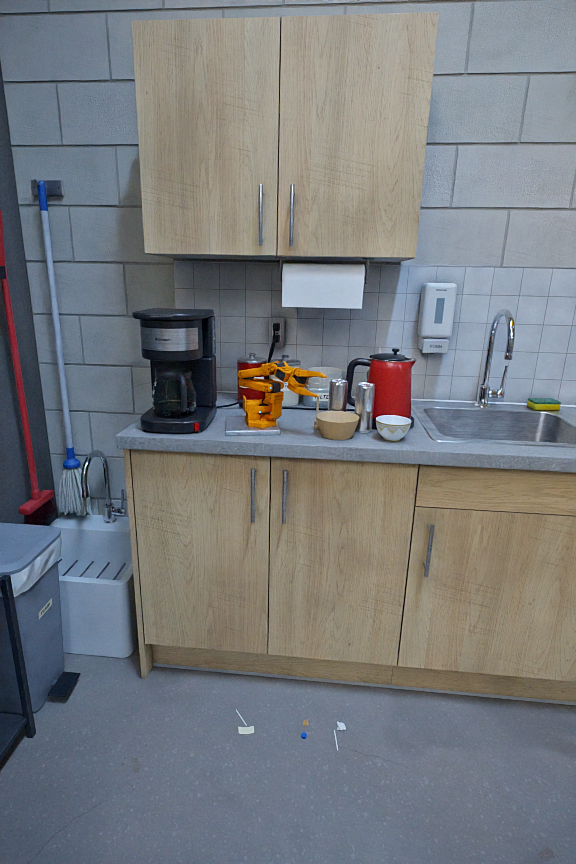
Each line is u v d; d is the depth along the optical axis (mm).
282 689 1678
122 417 2058
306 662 1698
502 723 1564
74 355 1999
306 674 1713
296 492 1445
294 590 1543
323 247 1493
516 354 1818
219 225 1504
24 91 1733
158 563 1564
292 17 1331
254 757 1436
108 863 1169
